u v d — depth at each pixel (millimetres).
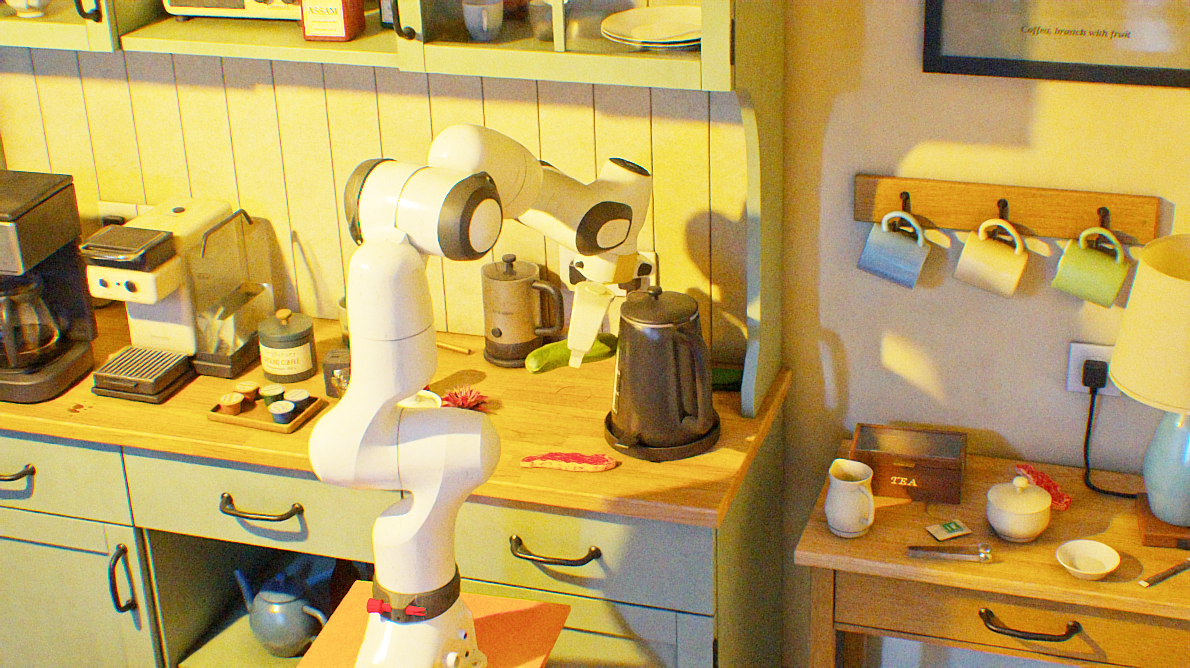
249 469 2847
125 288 2897
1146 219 2689
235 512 2837
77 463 2958
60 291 3039
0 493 3042
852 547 2695
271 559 3441
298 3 2760
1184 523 2656
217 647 3180
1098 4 2590
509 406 2892
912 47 2715
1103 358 2812
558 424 2830
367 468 2344
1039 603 2632
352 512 2816
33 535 3058
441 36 2712
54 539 3046
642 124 2875
